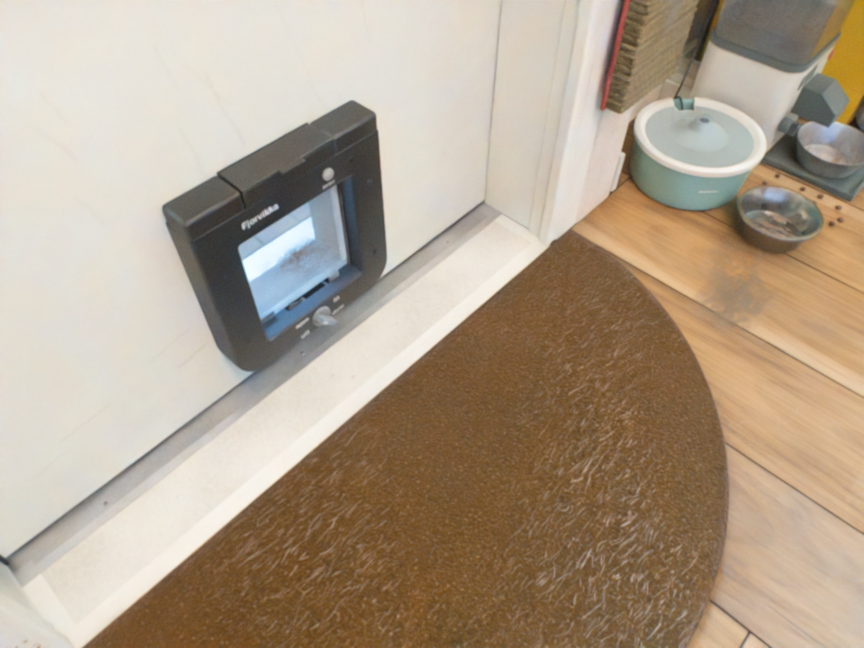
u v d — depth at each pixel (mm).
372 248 818
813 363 866
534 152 914
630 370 844
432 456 767
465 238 1005
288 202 661
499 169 985
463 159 942
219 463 769
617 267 958
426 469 757
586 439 781
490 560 691
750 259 986
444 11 741
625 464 761
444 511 725
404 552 696
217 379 797
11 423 607
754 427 805
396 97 760
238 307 691
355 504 730
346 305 844
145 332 669
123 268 606
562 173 892
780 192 1027
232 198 605
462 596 668
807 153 1084
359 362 860
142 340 672
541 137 889
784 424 808
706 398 817
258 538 706
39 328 574
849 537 719
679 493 738
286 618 655
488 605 663
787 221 1035
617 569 685
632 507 728
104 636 644
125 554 702
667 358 856
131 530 718
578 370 844
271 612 658
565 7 744
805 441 793
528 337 877
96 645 639
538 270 954
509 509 727
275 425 801
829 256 990
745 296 939
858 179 1097
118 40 491
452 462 762
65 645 628
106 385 669
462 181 973
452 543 703
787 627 662
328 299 808
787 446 789
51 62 464
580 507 728
